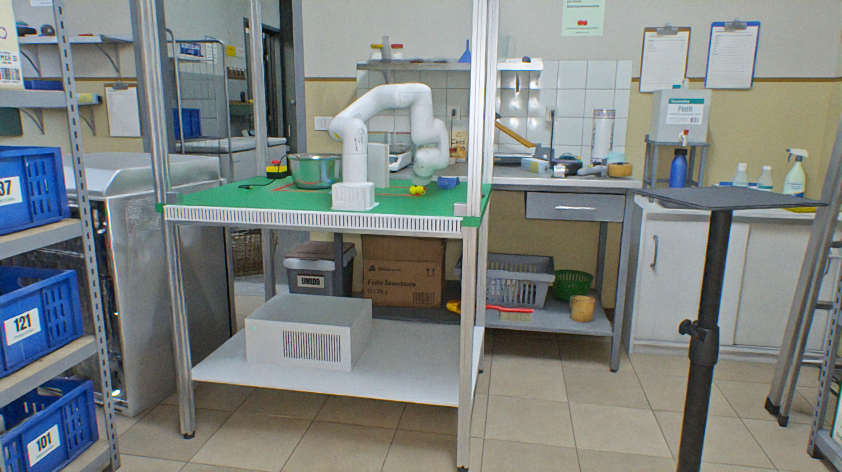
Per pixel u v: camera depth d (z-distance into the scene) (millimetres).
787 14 2783
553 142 3109
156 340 2248
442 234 1729
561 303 2953
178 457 1966
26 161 1552
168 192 1867
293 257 3038
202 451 2001
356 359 2174
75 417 1791
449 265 3364
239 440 2069
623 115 3015
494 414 2258
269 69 7461
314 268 3024
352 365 2122
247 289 3755
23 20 3495
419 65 2908
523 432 2135
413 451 2012
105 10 3389
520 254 3144
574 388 2473
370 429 2146
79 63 3493
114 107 3501
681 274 2701
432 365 2164
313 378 2053
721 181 3002
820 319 2662
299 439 2078
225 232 2556
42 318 1645
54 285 1683
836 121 2763
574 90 3030
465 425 1856
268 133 7770
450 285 3233
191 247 2371
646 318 2776
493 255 3158
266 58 7447
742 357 2746
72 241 2118
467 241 1720
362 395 1946
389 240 2796
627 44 2936
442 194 2111
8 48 1488
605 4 2913
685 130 2671
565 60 3007
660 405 2337
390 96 1829
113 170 2040
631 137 3032
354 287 3501
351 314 2190
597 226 3165
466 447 1873
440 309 2851
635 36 2921
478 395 2406
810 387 2500
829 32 2769
